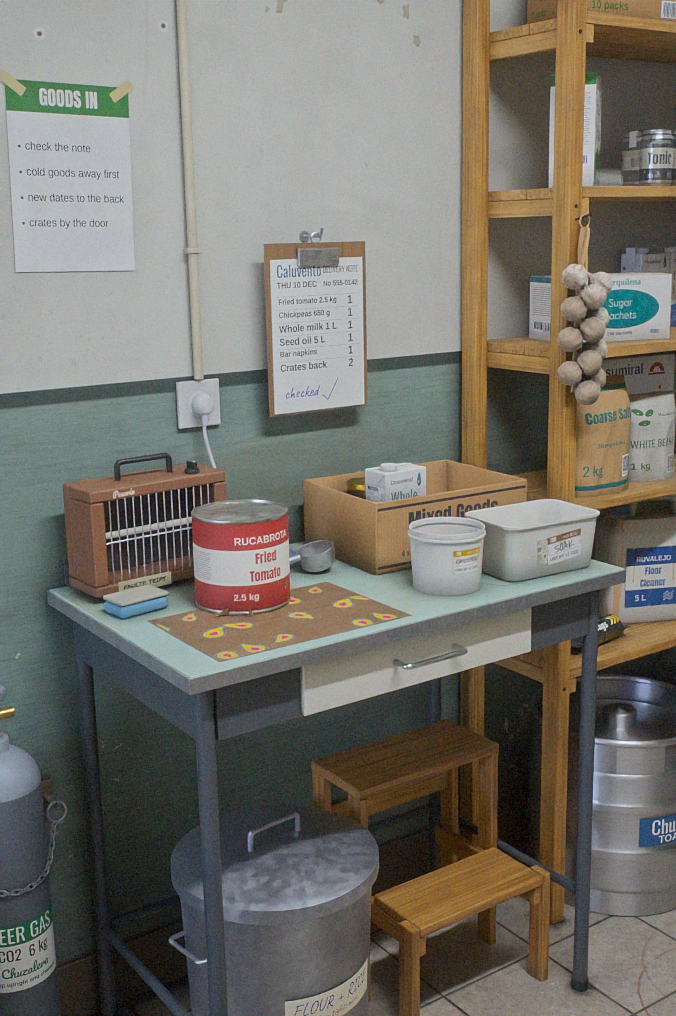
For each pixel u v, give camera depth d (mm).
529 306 2574
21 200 1907
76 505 1941
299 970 1892
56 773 2122
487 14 2303
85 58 1928
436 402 2472
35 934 1975
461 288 2457
